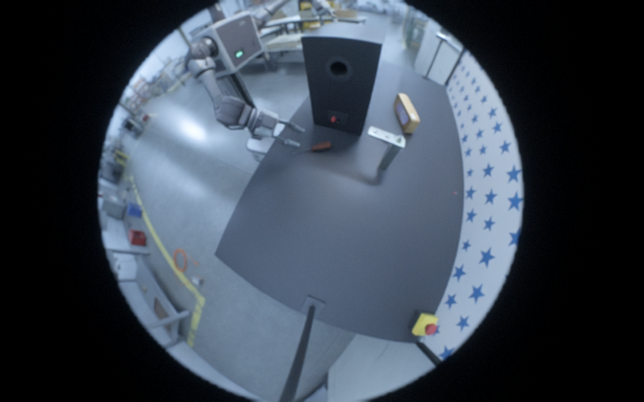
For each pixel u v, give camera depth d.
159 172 1.726
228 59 0.404
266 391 0.588
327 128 0.524
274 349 0.829
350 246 0.387
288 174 0.480
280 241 0.414
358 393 0.276
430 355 0.153
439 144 0.452
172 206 1.435
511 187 0.148
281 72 2.050
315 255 0.391
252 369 0.727
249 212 0.454
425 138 0.467
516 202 0.125
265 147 1.154
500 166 0.197
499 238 0.162
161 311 0.793
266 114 0.324
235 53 0.411
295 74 1.957
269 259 0.401
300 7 2.422
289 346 0.837
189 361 0.575
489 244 0.193
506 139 0.162
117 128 4.158
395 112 0.523
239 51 0.421
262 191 0.472
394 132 0.489
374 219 0.402
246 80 2.143
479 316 0.112
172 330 0.715
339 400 0.294
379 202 0.415
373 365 0.407
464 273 0.246
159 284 1.098
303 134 0.527
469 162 0.368
